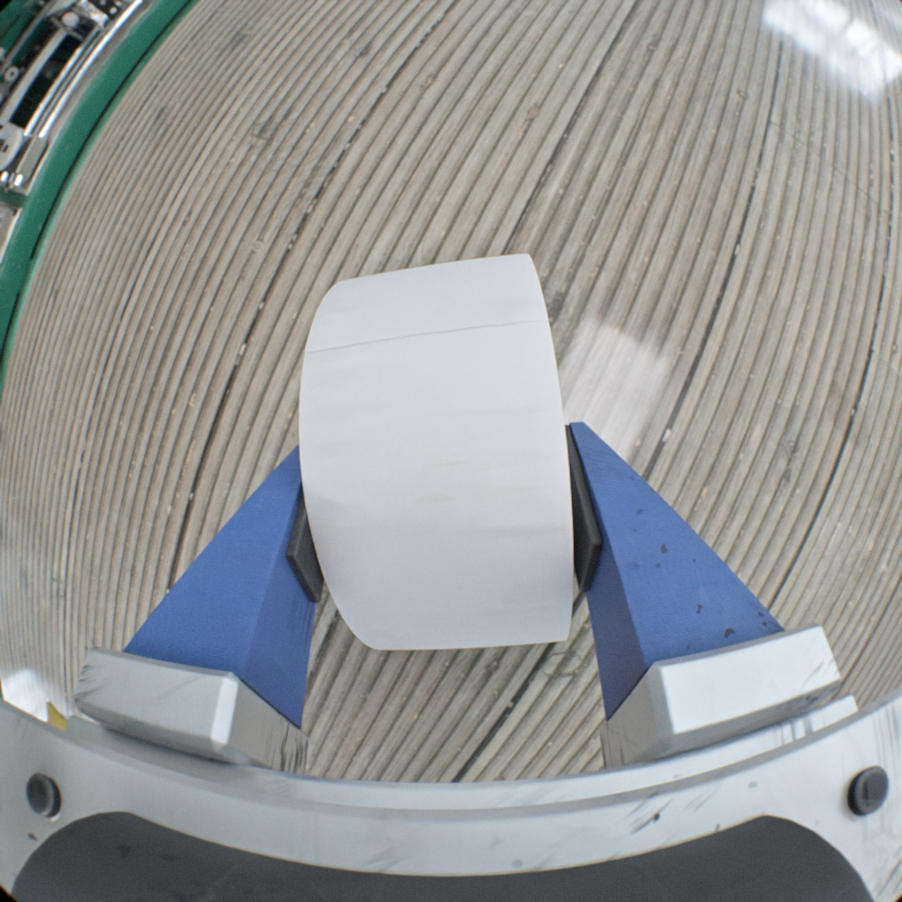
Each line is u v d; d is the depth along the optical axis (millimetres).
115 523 214
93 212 206
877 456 165
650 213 172
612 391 180
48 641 236
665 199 171
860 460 166
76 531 220
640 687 52
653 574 66
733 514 177
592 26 165
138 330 204
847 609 171
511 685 193
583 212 176
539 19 168
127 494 211
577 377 181
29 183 307
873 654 169
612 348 179
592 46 167
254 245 193
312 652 204
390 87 180
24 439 223
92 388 211
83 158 347
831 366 166
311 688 205
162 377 204
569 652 189
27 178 300
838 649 172
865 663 170
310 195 189
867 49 133
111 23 269
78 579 223
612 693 68
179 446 205
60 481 219
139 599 216
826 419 168
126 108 199
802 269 164
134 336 205
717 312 172
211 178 194
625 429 180
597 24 165
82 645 229
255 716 55
